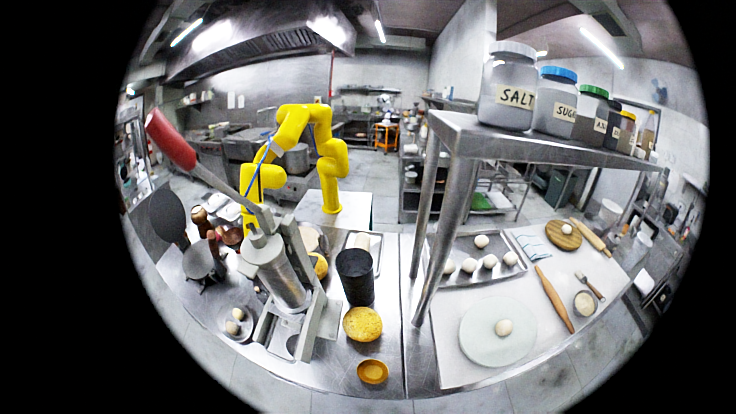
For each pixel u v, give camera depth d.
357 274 0.496
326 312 0.377
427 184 0.437
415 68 4.763
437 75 3.629
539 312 0.355
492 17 1.357
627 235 0.587
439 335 0.338
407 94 4.998
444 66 3.040
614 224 0.745
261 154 0.484
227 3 0.951
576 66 2.411
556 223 0.772
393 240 0.750
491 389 0.361
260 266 0.191
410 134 2.742
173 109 1.484
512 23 2.151
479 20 1.510
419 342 0.333
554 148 0.212
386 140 4.167
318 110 0.676
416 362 0.268
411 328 0.379
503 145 0.205
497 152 0.208
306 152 2.041
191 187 1.588
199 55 0.989
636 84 1.096
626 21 0.446
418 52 4.610
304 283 0.329
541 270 0.509
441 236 0.257
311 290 0.322
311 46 1.956
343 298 0.448
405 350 0.305
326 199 0.908
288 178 1.862
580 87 0.271
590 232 0.637
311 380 0.147
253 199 0.364
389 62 4.661
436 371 0.239
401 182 1.894
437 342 0.316
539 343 0.243
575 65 2.432
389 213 2.253
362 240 0.644
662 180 0.616
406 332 0.364
